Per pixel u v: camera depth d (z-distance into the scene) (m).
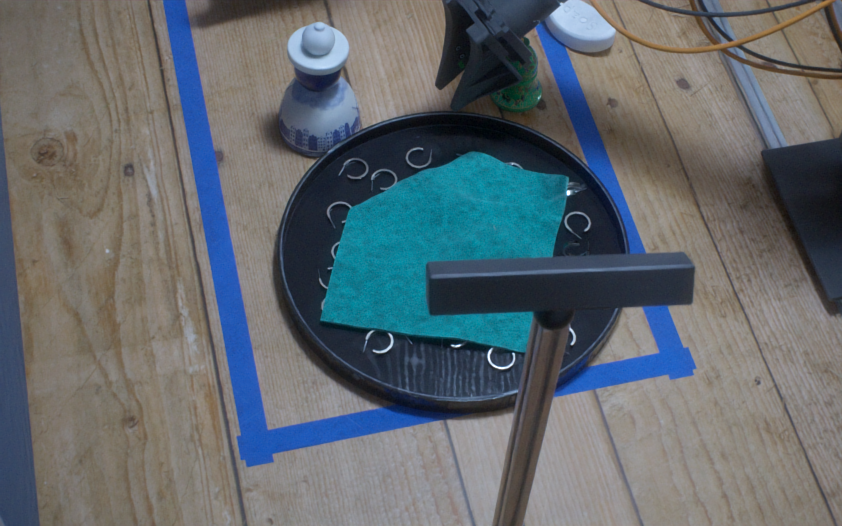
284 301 1.438
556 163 1.551
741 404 1.401
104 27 1.637
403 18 1.671
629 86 1.629
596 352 1.415
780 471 1.361
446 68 1.501
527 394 1.019
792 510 1.339
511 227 1.470
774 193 1.552
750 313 1.462
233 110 1.578
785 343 1.444
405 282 1.442
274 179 1.527
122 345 1.401
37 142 1.538
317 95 1.499
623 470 1.353
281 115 1.534
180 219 1.490
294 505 1.315
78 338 1.403
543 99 1.611
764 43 1.679
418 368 1.397
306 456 1.344
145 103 1.577
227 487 1.321
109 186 1.510
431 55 1.640
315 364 1.401
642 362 1.422
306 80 1.475
